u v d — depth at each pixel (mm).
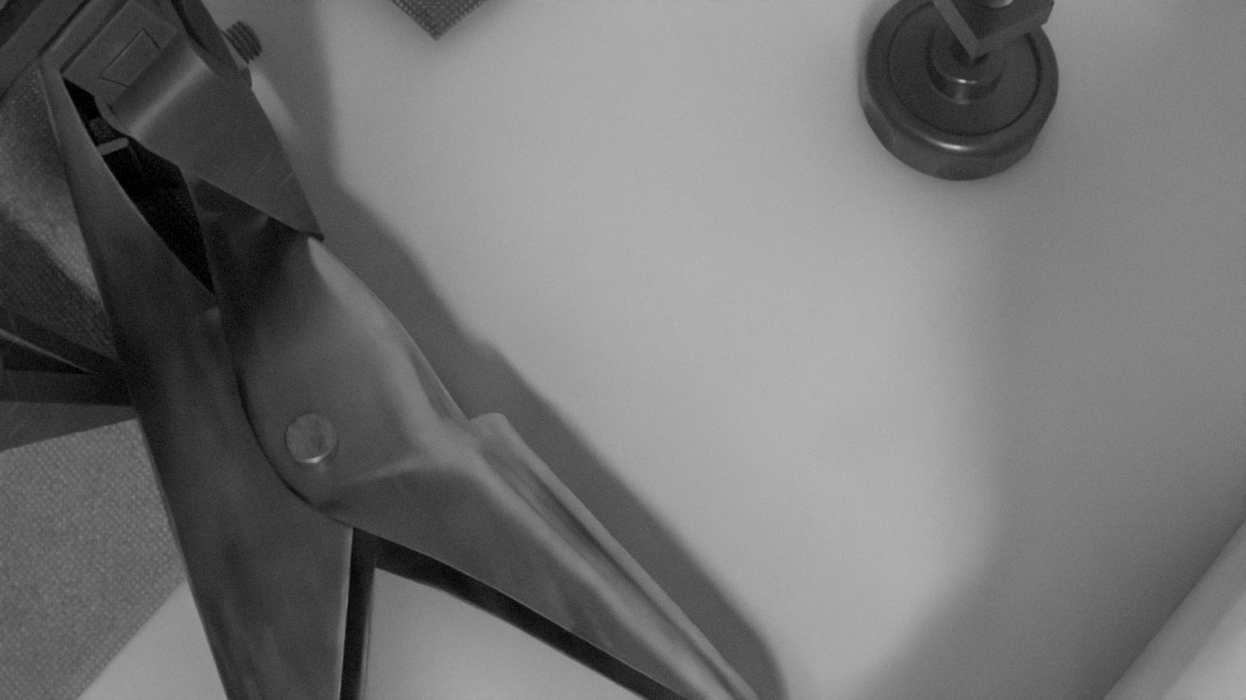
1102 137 433
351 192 430
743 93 437
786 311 419
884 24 421
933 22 423
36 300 420
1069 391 413
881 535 402
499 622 397
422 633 396
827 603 397
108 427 410
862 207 427
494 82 439
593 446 409
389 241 426
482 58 441
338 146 434
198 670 394
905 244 424
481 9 445
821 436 410
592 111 436
